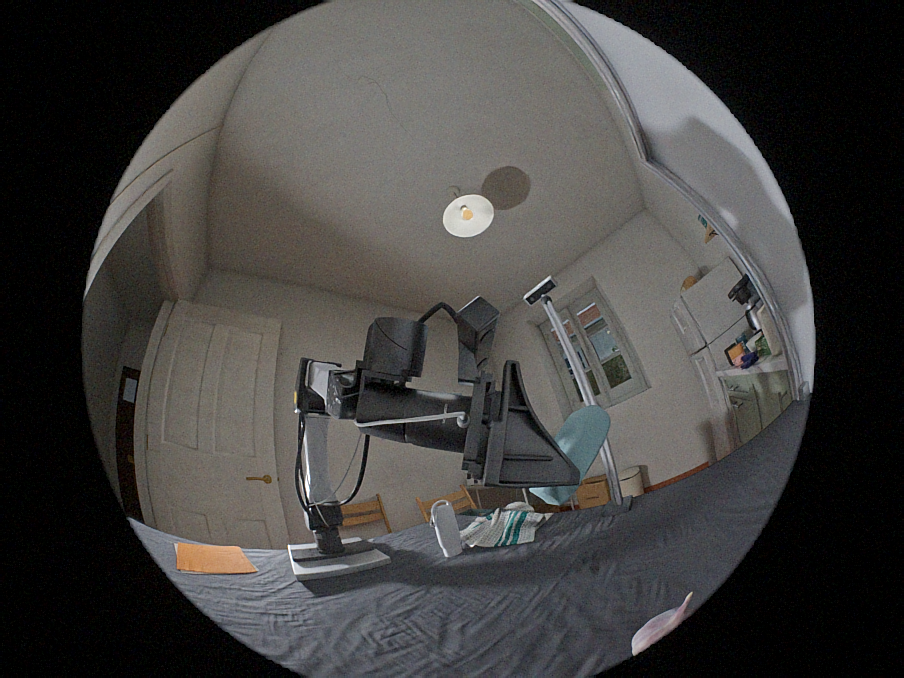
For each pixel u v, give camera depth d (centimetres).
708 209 19.4
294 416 124.2
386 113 76.1
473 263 203.9
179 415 55.3
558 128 91.7
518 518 38.2
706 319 75.0
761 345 22.1
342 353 171.9
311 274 166.4
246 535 51.8
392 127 85.2
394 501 135.8
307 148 79.4
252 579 12.3
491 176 127.2
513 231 176.5
